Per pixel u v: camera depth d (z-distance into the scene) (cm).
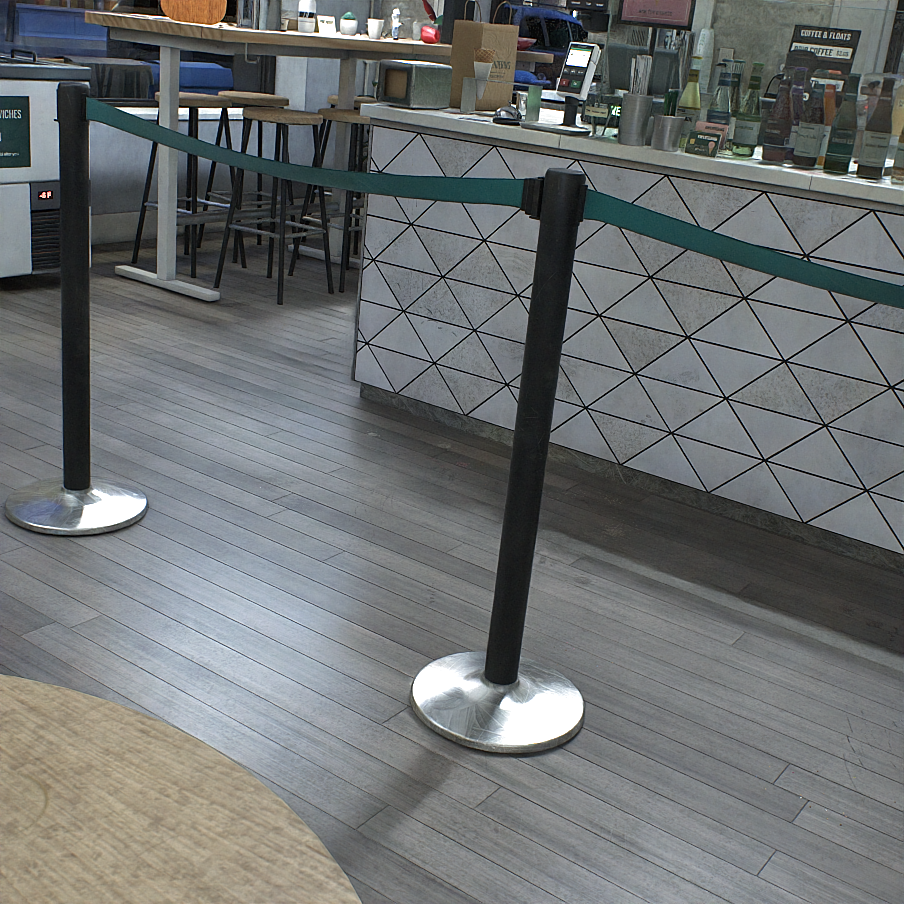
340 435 347.5
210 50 449.4
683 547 295.1
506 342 340.6
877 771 210.0
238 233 543.9
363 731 205.7
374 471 323.0
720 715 222.4
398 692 218.7
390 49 512.2
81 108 247.3
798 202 282.9
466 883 172.0
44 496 276.8
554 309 189.8
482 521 297.9
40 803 64.0
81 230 256.0
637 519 309.4
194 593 246.9
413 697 214.0
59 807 63.9
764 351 296.1
